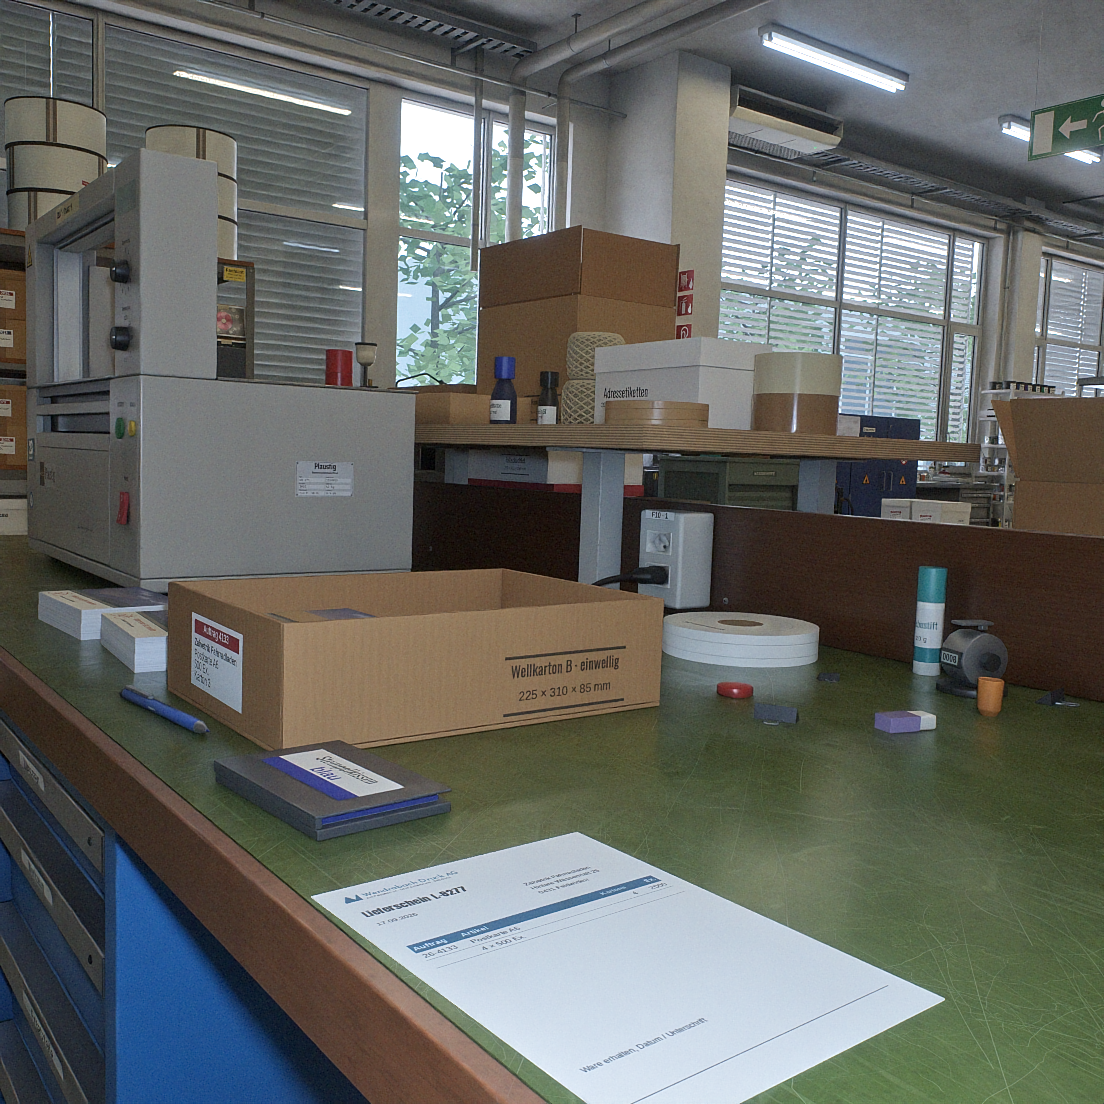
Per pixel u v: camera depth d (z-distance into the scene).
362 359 5.752
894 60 8.176
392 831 0.555
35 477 1.714
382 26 7.551
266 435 1.354
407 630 0.716
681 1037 0.366
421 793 0.577
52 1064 0.967
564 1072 0.343
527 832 0.561
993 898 0.496
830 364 1.355
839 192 10.482
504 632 0.762
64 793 0.909
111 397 1.356
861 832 0.579
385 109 7.801
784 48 7.769
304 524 1.395
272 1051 0.866
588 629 0.807
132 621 0.992
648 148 8.403
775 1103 0.332
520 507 1.609
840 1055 0.360
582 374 1.744
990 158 10.660
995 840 0.574
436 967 0.410
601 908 0.469
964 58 8.086
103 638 1.024
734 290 10.030
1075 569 0.942
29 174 4.599
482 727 0.759
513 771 0.668
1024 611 0.981
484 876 0.499
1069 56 7.975
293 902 0.464
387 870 0.504
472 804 0.602
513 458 2.463
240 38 7.028
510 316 2.015
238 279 5.067
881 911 0.477
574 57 8.348
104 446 1.388
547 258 1.920
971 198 11.272
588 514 1.352
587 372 1.738
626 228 8.633
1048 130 5.544
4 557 1.734
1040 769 0.714
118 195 1.306
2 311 4.523
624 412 1.274
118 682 0.873
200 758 0.672
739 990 0.400
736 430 1.234
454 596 0.995
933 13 7.305
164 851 0.588
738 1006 0.389
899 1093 0.339
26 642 1.028
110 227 1.484
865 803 0.629
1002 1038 0.374
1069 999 0.404
